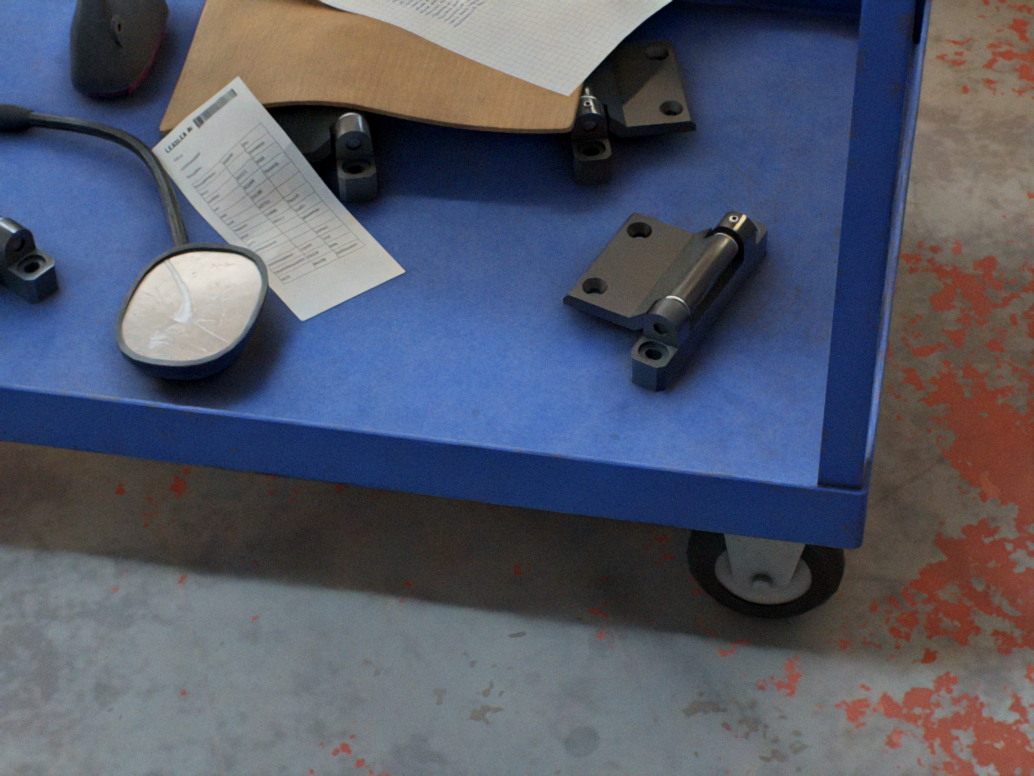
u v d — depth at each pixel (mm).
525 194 1790
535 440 1633
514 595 1731
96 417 1622
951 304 1911
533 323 1704
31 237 1722
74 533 1776
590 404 1653
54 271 1722
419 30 1852
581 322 1704
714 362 1676
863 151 1365
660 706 1667
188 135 1816
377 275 1737
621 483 1576
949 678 1677
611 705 1668
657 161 1810
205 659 1699
